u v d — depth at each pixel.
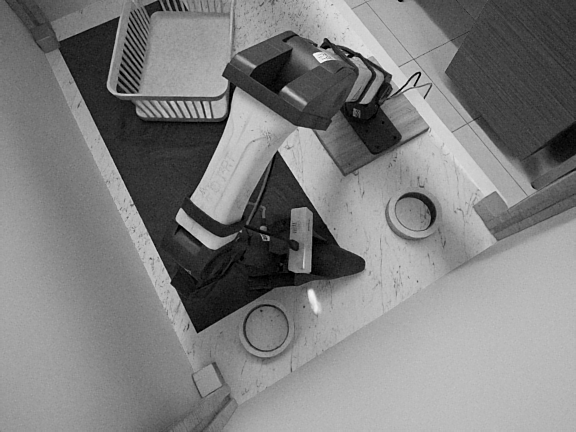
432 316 0.352
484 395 0.137
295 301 0.664
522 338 0.168
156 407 0.411
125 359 0.400
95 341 0.359
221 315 0.654
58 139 0.588
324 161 0.750
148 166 0.742
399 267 0.684
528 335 0.167
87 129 0.768
